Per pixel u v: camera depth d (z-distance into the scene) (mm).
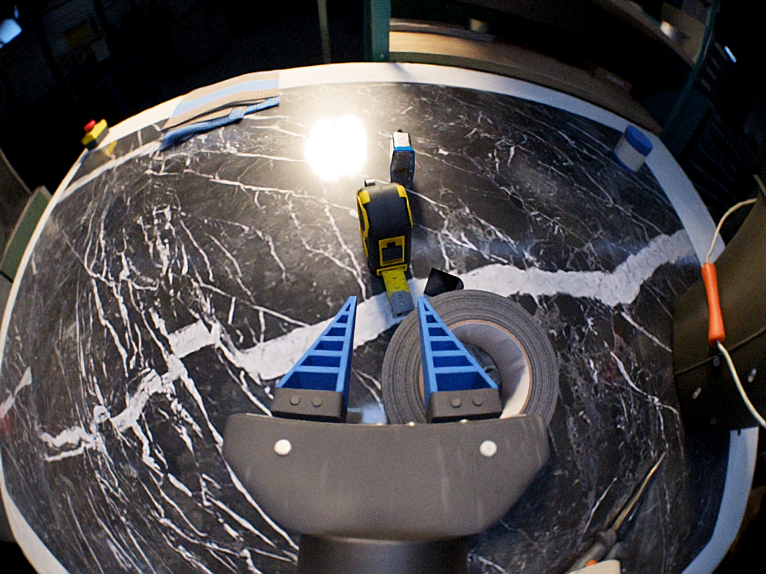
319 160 341
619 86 603
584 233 291
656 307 243
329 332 151
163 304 253
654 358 214
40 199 646
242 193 320
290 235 288
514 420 92
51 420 171
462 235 286
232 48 2871
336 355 135
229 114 402
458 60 531
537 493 171
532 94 474
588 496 160
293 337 240
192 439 195
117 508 144
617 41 520
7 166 340
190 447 191
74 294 260
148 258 281
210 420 204
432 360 130
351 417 210
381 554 52
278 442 89
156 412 202
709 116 287
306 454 87
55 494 116
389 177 324
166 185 341
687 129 434
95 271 276
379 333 241
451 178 324
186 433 197
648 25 216
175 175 350
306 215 299
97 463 164
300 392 116
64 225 333
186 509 162
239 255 278
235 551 148
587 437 188
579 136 402
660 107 535
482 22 571
